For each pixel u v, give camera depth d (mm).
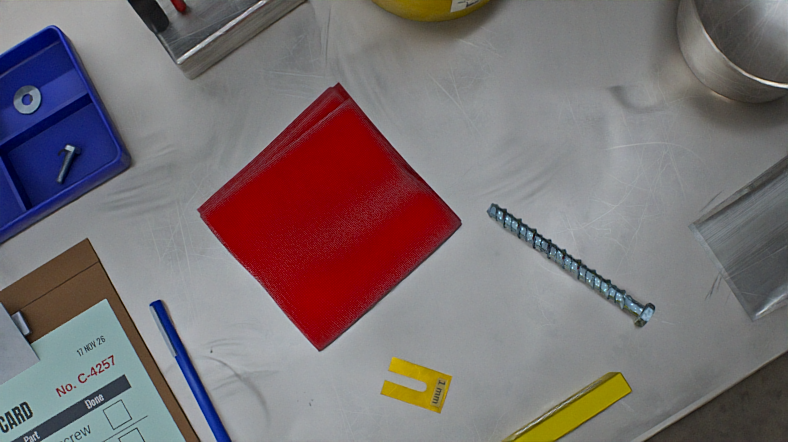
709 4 767
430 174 759
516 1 774
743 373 735
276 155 756
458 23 773
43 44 767
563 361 739
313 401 740
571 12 772
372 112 766
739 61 760
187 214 759
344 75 770
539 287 746
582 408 695
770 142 756
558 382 737
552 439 693
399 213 728
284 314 748
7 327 734
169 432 736
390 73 769
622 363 738
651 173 755
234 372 744
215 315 749
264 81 771
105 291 750
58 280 752
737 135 757
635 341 740
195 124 768
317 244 735
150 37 777
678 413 732
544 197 755
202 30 730
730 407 1613
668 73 765
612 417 733
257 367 744
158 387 741
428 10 735
